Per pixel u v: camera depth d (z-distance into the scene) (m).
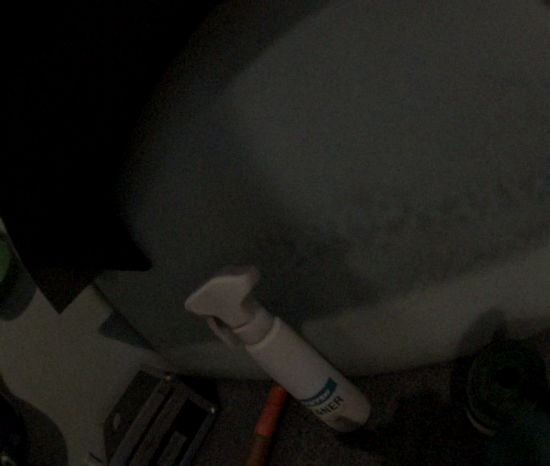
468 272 0.160
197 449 0.323
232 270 0.159
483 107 0.086
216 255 0.239
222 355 0.416
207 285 0.155
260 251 0.216
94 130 0.110
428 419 0.188
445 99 0.094
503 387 0.130
